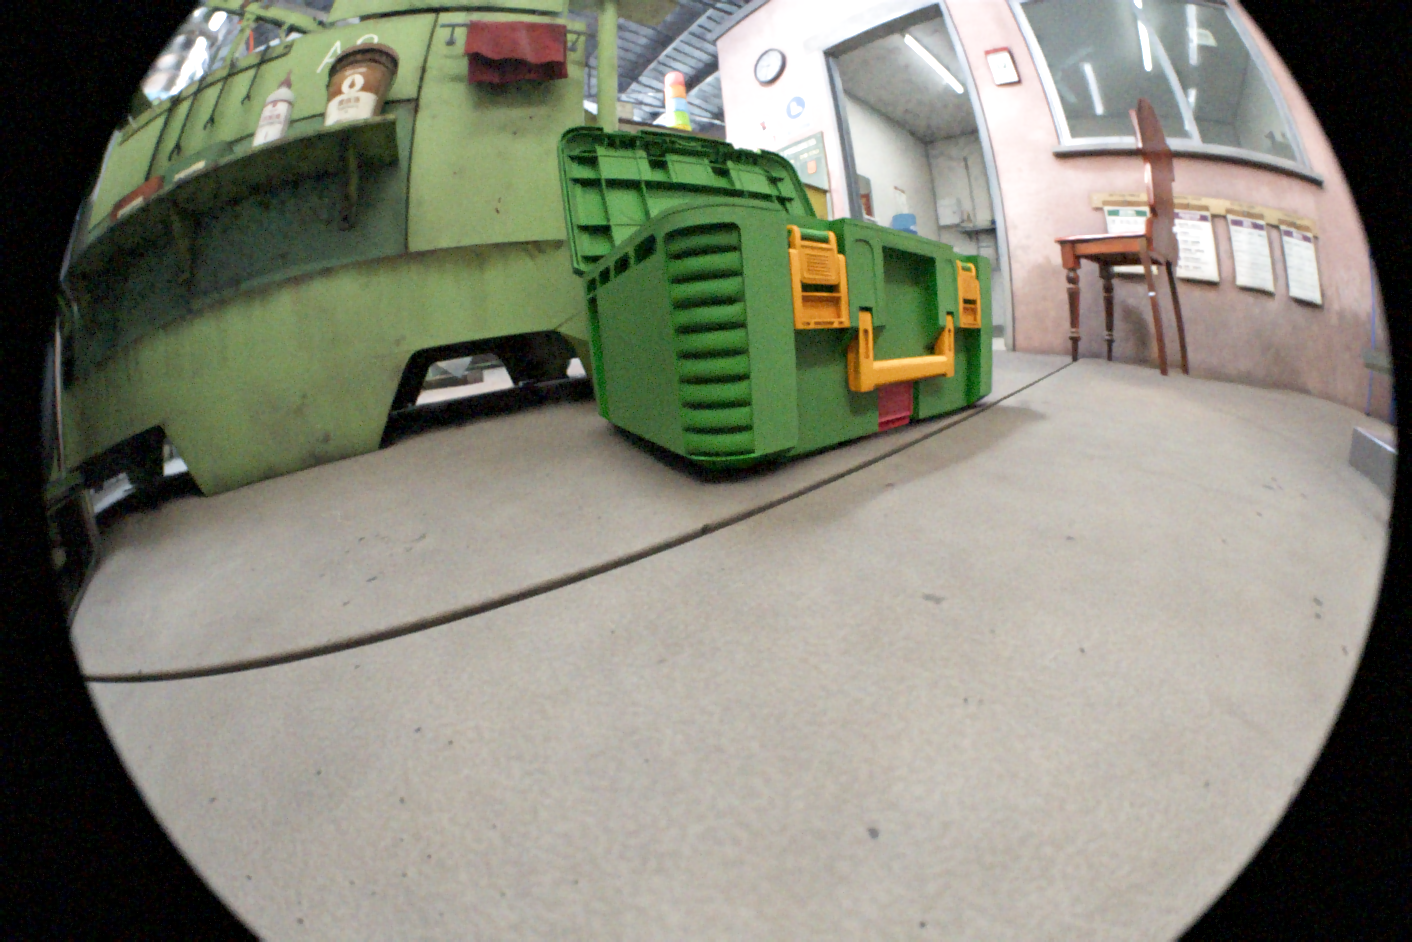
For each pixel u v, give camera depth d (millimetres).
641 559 204
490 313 594
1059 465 247
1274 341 504
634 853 59
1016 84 1132
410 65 421
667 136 581
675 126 1267
